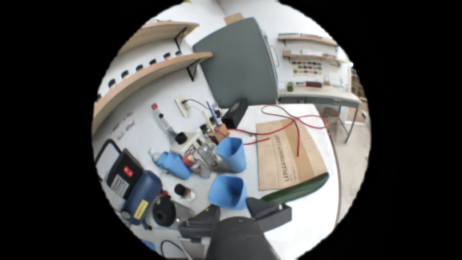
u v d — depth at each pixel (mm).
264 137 358
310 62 822
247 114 545
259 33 302
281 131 349
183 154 348
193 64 494
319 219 88
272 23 641
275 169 246
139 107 294
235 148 290
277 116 439
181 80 478
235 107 505
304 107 418
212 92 699
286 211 82
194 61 428
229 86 613
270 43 924
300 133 304
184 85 503
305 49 723
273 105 523
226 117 449
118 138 207
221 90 658
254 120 476
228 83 600
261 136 368
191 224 83
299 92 838
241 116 517
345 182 447
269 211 92
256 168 277
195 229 73
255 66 455
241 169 268
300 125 333
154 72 236
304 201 147
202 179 306
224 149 278
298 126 333
